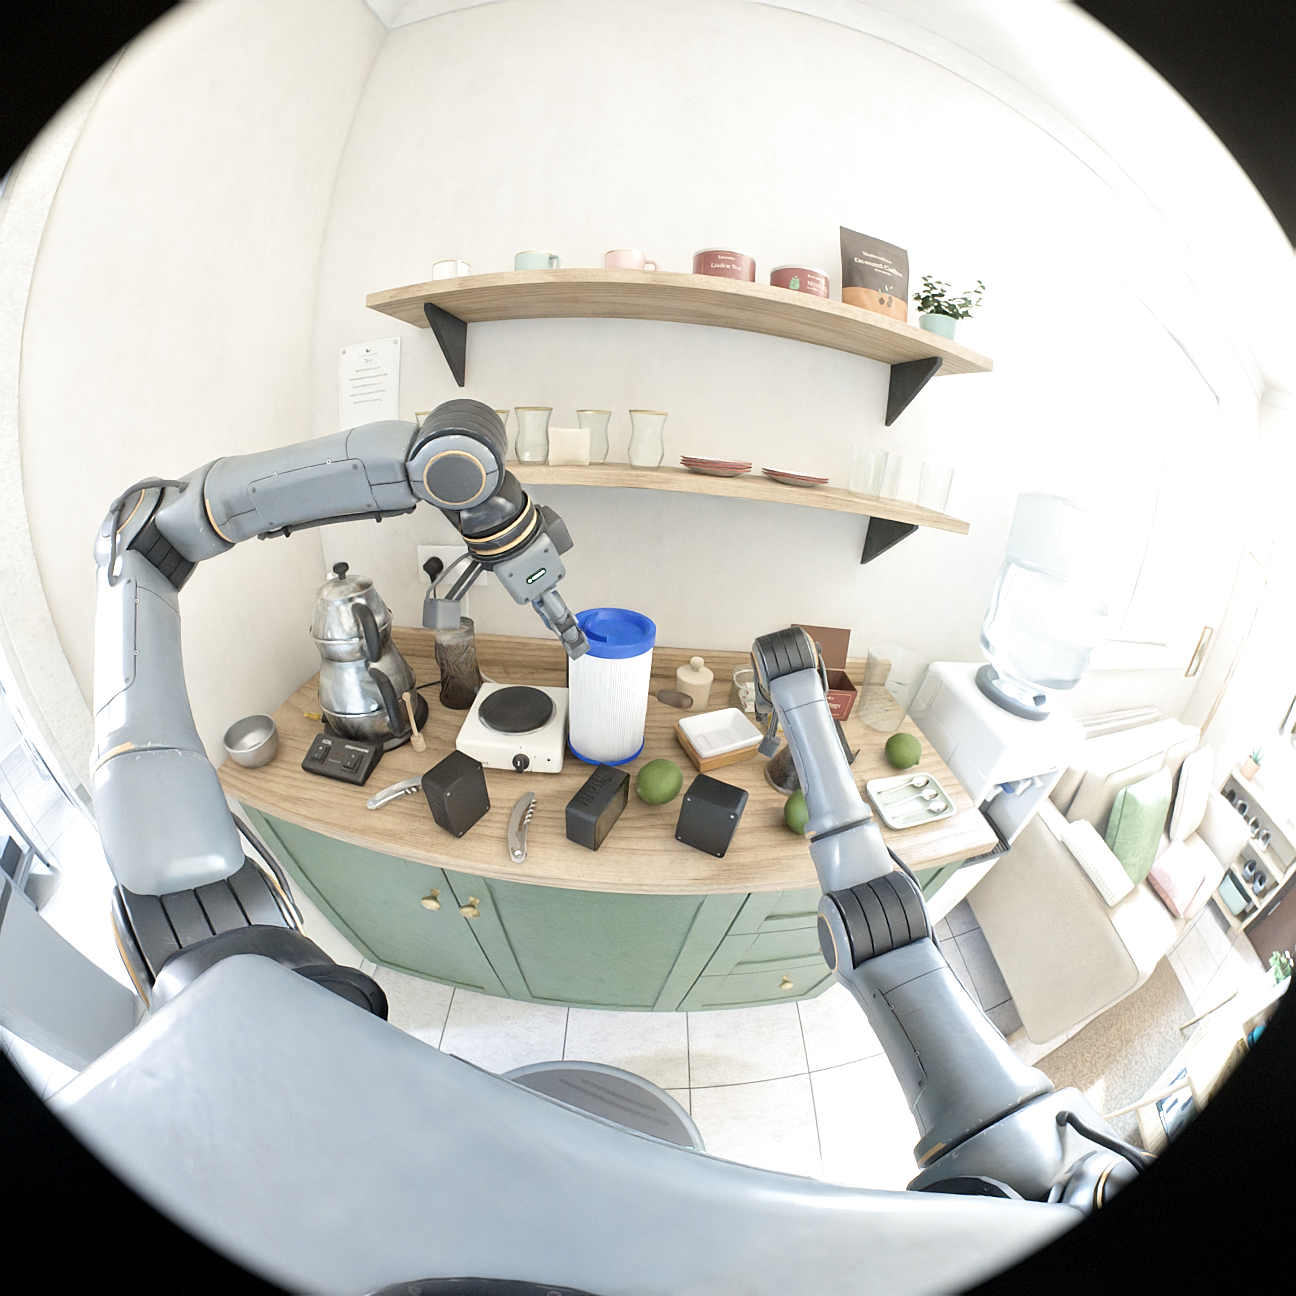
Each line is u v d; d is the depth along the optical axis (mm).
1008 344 547
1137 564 824
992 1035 97
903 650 856
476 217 521
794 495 550
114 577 155
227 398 443
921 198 436
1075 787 707
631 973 646
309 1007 59
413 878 521
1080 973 367
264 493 224
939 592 793
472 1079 57
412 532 781
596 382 662
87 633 245
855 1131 404
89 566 244
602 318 614
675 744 677
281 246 413
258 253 372
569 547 372
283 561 671
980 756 596
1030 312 499
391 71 295
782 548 773
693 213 519
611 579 811
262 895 126
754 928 536
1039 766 542
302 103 219
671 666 856
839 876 292
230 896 112
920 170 401
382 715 574
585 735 571
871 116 353
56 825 557
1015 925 668
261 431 546
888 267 458
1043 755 529
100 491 245
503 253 558
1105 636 950
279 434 596
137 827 90
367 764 530
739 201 501
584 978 671
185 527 200
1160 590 850
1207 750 530
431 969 741
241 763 466
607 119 424
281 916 126
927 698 794
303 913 630
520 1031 746
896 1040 140
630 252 465
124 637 144
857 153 412
